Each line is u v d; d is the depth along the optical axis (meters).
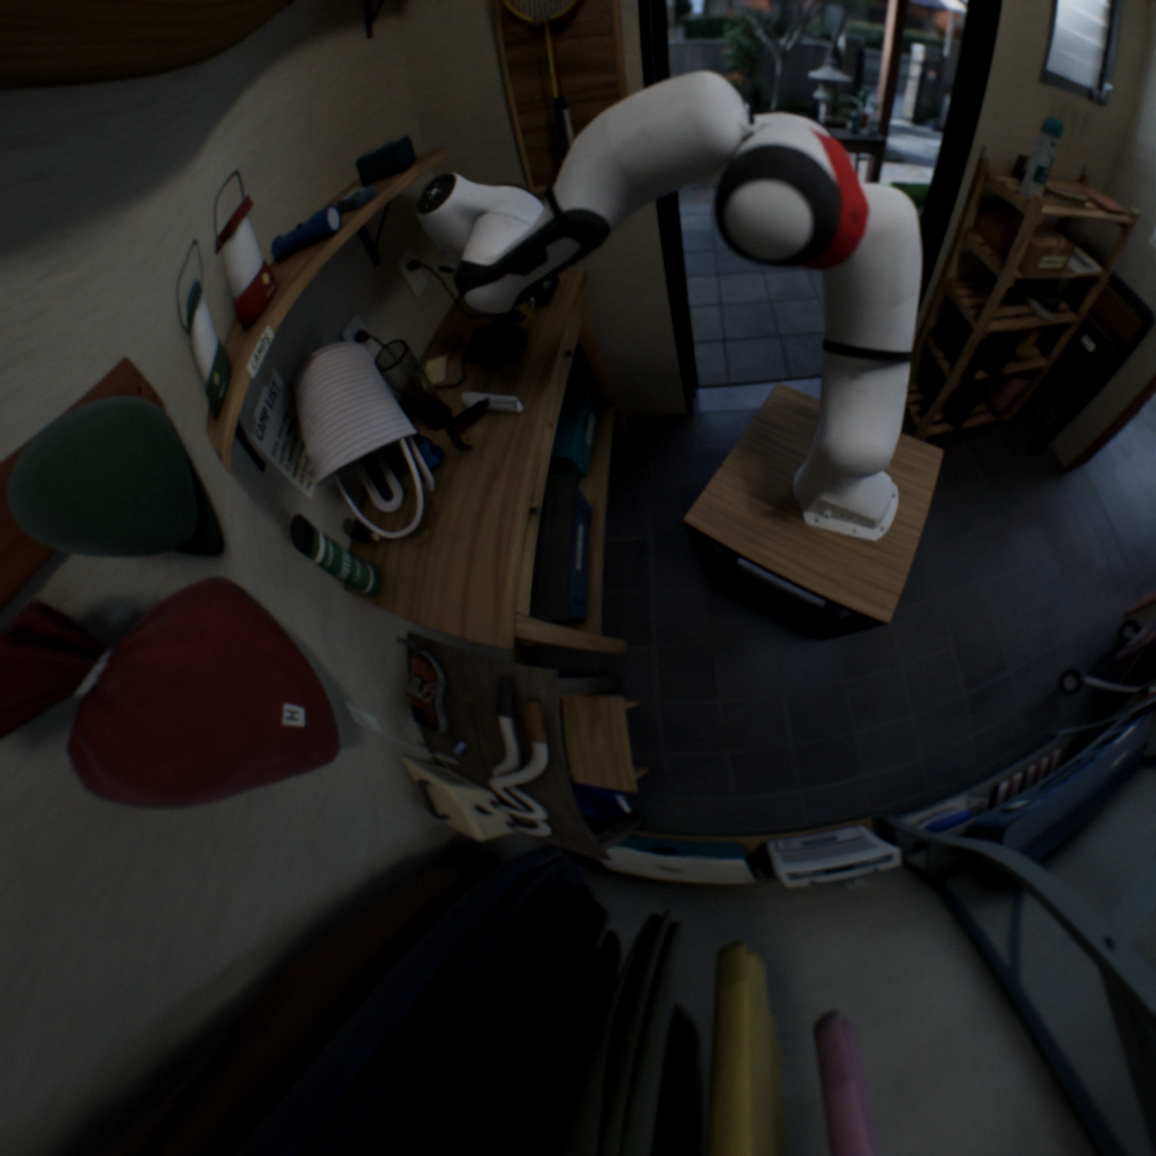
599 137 0.330
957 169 1.081
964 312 1.247
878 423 0.433
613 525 1.300
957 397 1.514
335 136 0.451
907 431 1.647
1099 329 1.187
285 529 0.228
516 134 0.817
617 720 0.645
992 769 0.465
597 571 0.939
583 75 0.762
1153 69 0.735
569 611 0.706
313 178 0.409
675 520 1.335
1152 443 1.446
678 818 0.443
